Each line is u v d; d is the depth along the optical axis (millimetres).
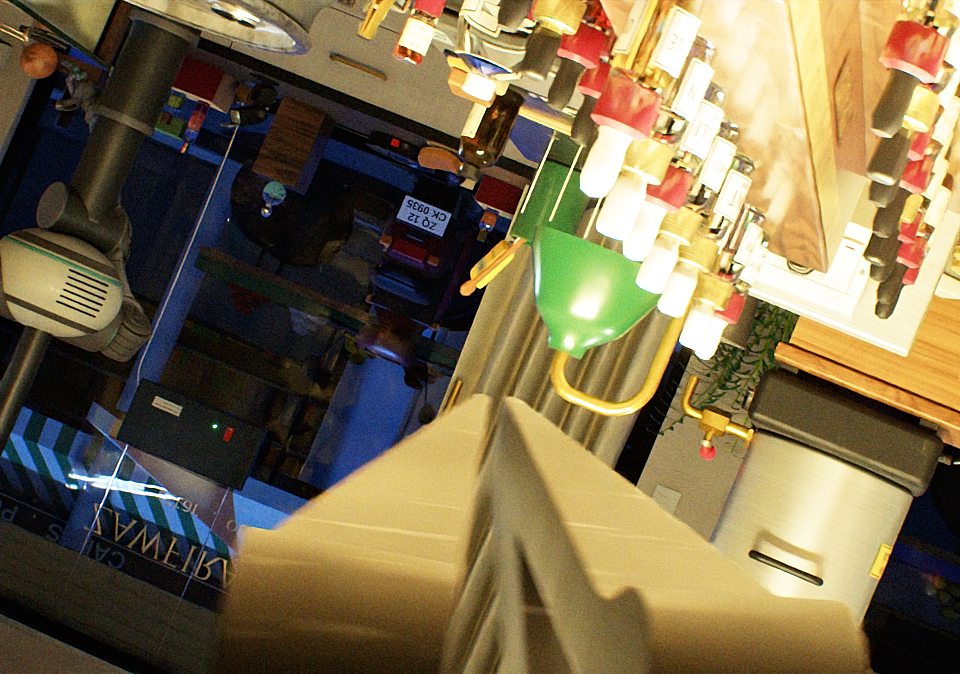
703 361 6904
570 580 239
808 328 2791
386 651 206
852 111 1339
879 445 2778
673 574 235
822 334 2788
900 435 2776
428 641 206
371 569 209
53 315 4426
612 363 6639
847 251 2083
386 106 6832
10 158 7620
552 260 1875
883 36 1219
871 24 1204
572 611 237
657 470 7154
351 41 6868
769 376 2808
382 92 6838
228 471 7355
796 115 1121
